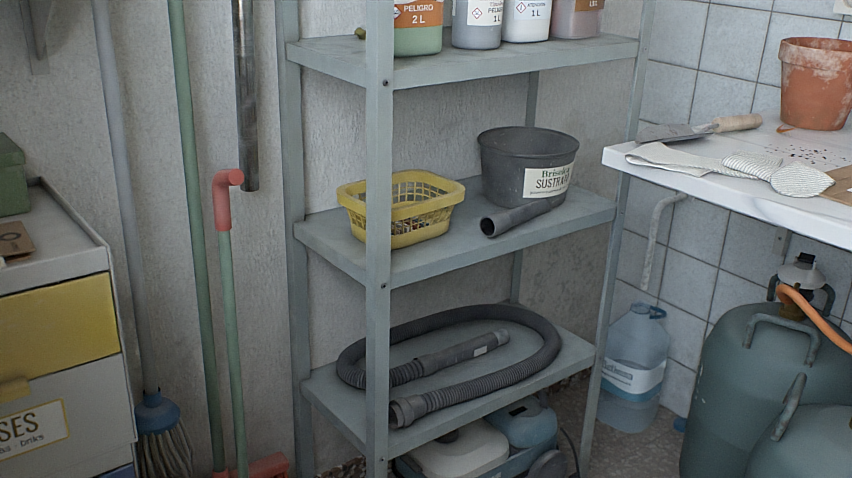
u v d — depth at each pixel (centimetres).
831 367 143.9
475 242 134.2
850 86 136.0
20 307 86.2
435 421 142.8
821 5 154.1
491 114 164.6
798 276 146.5
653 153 119.1
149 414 128.4
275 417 156.7
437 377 156.0
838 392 144.6
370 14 104.8
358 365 159.0
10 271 84.5
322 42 127.6
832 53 132.7
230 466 153.9
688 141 131.4
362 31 132.9
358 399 148.3
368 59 107.6
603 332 164.4
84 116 114.3
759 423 148.1
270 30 127.5
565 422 202.5
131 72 116.2
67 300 89.3
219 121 127.5
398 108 149.0
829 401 144.2
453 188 136.9
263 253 141.5
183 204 128.6
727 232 182.6
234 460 154.0
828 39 146.0
